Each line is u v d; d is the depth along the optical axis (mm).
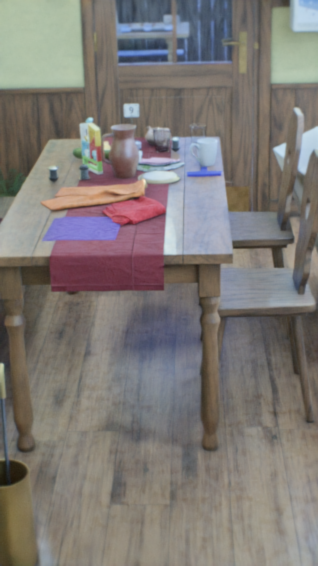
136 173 3946
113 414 3628
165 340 4224
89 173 3962
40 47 5478
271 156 5667
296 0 5104
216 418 3324
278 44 5444
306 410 3529
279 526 2962
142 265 3050
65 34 5449
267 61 5467
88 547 2886
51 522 3006
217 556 2833
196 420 3573
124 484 3192
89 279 3069
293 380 3850
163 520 3003
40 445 3433
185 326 4357
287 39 5433
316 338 4209
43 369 3989
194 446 3404
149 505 3079
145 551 2863
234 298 3458
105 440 3455
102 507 3074
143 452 3374
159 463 3306
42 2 5386
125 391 3795
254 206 5802
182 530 2954
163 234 3223
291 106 5555
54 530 2968
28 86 5562
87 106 5584
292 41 5436
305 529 2945
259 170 5704
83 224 3338
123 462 3317
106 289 3075
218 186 3757
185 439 3449
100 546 2889
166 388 3811
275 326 4336
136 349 4146
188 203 3557
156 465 3295
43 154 4292
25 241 3200
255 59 5478
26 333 4325
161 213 3408
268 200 5786
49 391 3809
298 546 2869
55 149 4373
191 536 2925
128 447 3407
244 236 4085
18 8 5401
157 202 3430
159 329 4333
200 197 3625
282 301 3423
